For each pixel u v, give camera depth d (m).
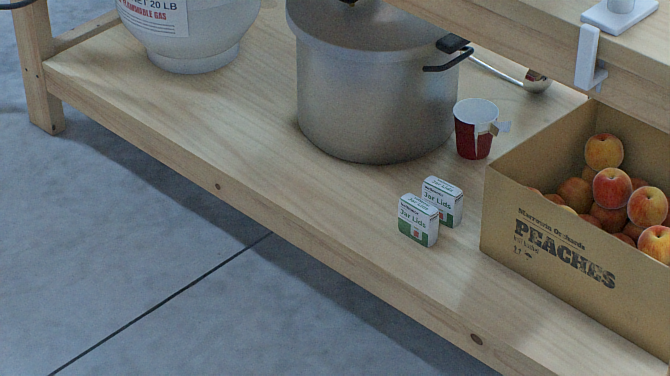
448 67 2.556
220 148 2.762
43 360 2.578
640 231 2.440
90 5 3.603
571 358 2.291
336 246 2.543
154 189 2.985
